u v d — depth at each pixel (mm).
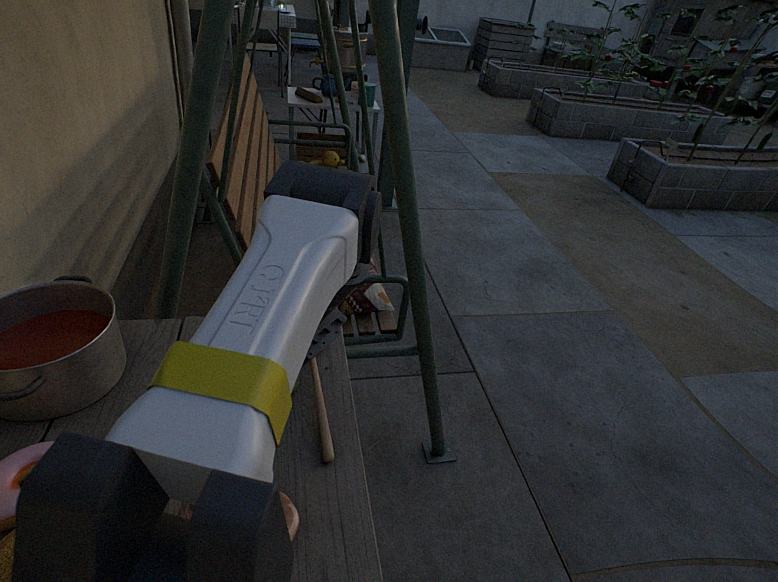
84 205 1136
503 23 6979
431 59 7133
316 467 625
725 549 1364
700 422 1752
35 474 166
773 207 3738
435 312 2135
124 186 1439
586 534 1338
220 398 196
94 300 729
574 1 7656
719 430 1730
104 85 1267
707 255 2960
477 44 7562
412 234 965
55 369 590
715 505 1469
